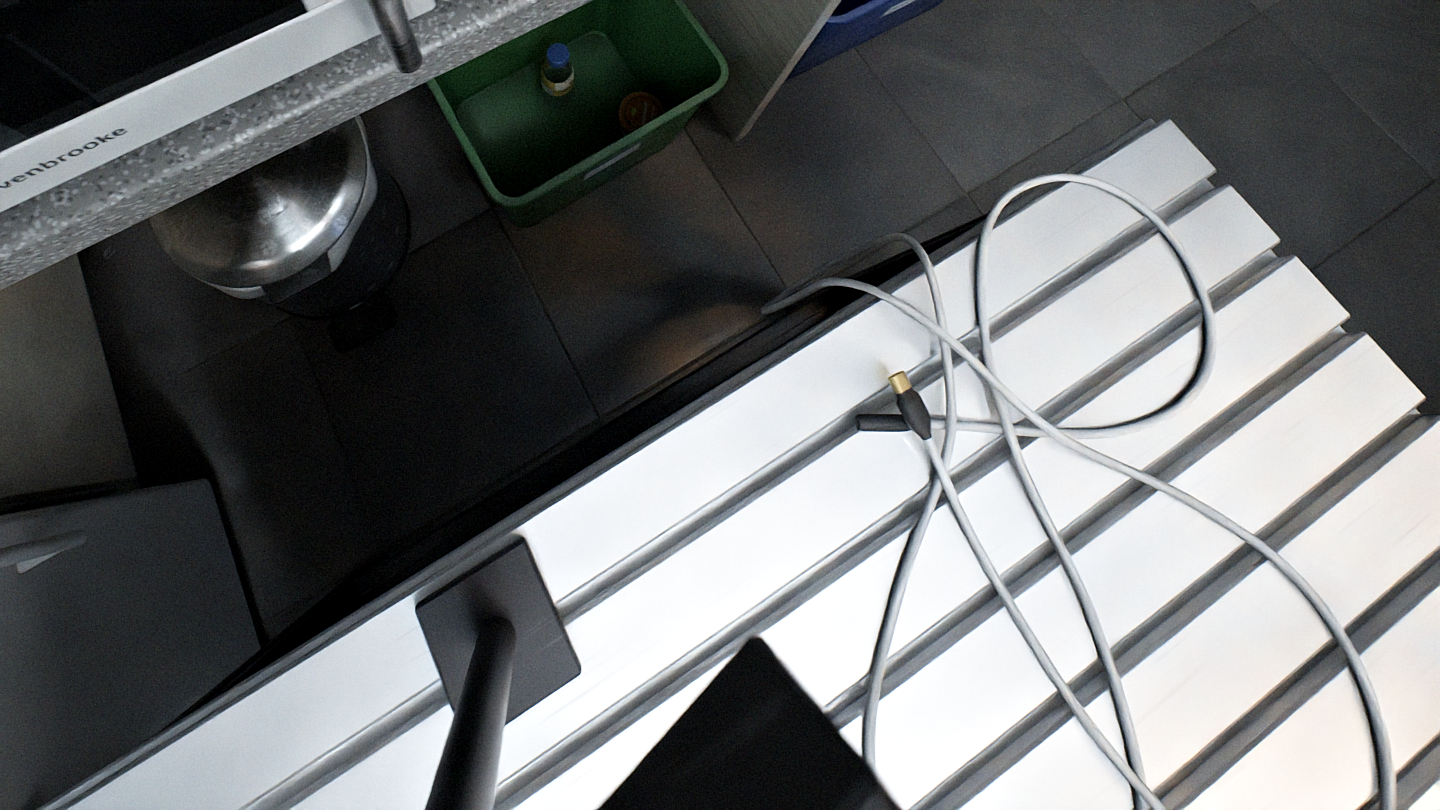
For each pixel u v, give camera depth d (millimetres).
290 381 1171
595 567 408
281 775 373
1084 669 389
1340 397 441
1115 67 1381
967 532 409
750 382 445
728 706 112
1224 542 411
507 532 415
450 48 422
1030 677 388
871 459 429
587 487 424
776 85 1104
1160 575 405
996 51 1396
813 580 415
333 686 388
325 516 1097
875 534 424
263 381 1172
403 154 1320
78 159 356
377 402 1159
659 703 385
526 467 1122
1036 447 431
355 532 1089
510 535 414
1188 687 386
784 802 98
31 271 395
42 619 657
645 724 381
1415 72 1375
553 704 384
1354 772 372
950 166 1307
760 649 116
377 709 384
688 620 398
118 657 727
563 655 383
